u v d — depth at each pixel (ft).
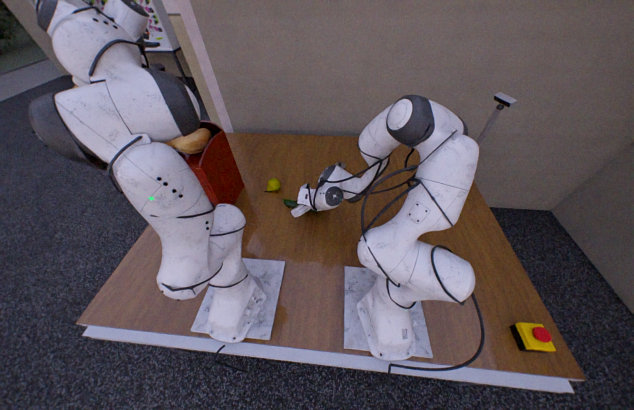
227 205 1.941
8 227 6.577
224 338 2.297
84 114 1.012
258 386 3.997
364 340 2.283
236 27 3.919
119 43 1.120
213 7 3.742
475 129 4.889
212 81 4.660
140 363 4.266
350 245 3.091
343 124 5.101
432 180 1.461
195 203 1.329
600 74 3.921
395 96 4.532
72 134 1.008
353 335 2.315
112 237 6.254
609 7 3.296
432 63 4.041
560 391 2.074
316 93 4.639
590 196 5.496
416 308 2.479
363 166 4.249
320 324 2.432
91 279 5.430
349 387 3.960
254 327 2.386
